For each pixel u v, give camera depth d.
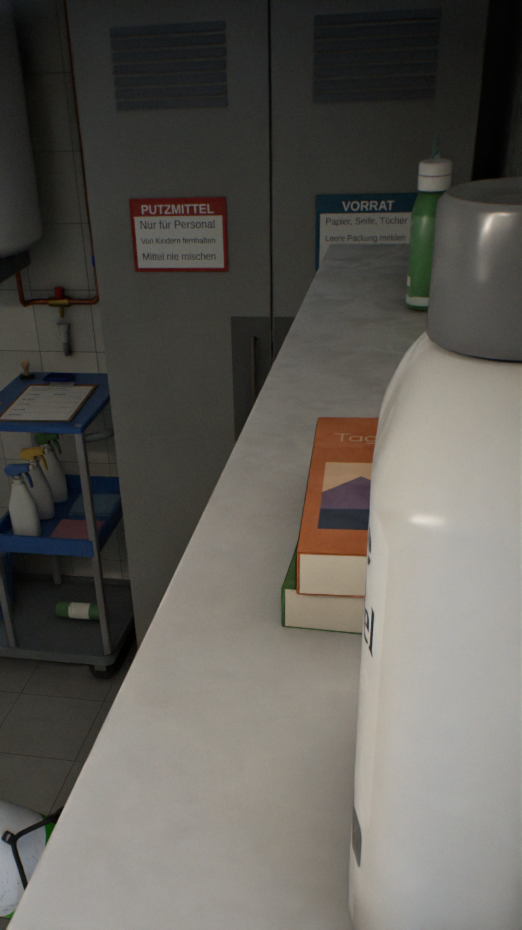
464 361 0.237
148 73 2.052
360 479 0.533
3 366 3.124
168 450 2.558
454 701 0.243
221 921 0.337
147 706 0.446
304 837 0.370
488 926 0.288
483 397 0.225
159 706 0.445
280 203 2.143
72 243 2.844
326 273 1.175
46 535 2.951
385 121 2.005
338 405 0.776
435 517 0.220
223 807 0.386
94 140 2.154
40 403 2.767
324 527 0.486
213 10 1.960
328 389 0.810
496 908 0.283
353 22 1.919
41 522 3.031
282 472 0.667
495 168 2.331
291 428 0.738
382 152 2.040
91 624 3.231
